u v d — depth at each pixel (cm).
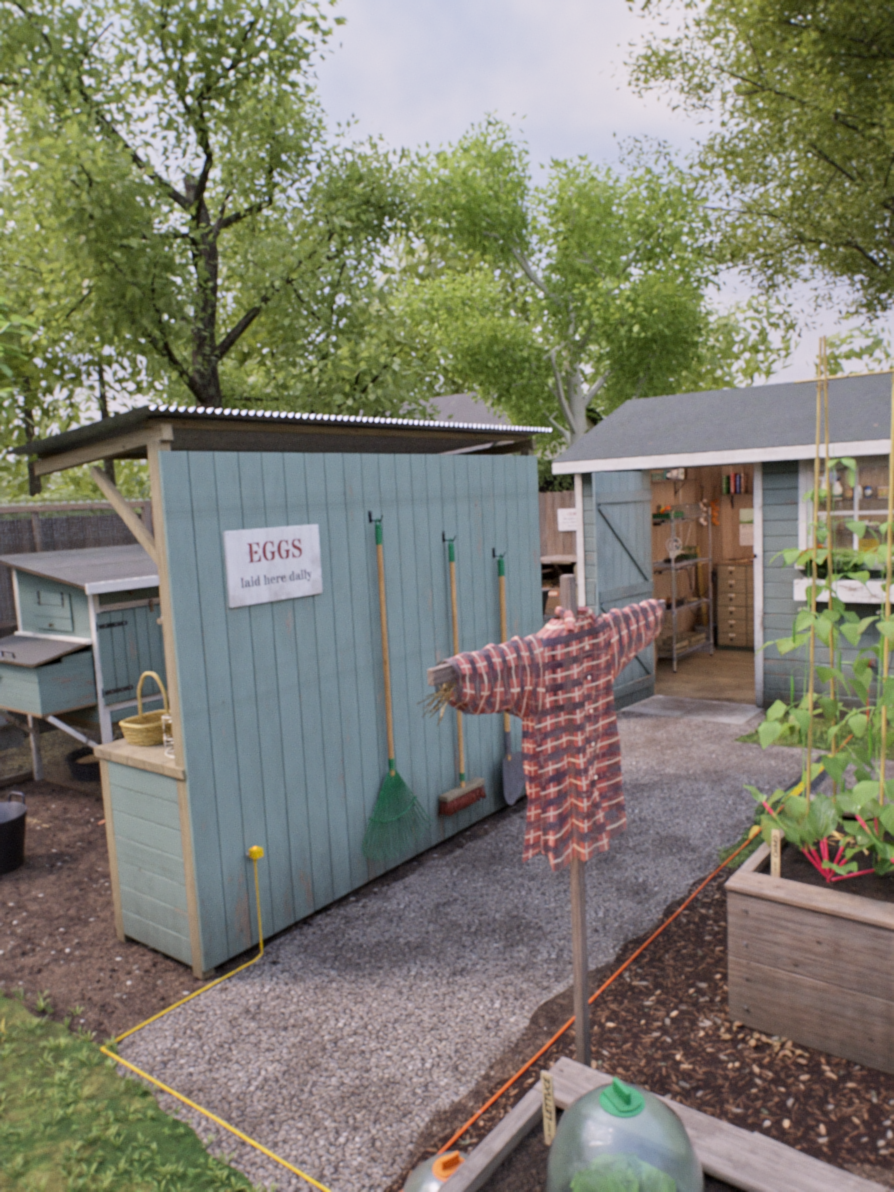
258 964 352.4
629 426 808.9
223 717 343.6
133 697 561.5
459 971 340.1
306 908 382.9
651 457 719.0
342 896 409.0
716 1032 294.9
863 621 303.8
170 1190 237.9
